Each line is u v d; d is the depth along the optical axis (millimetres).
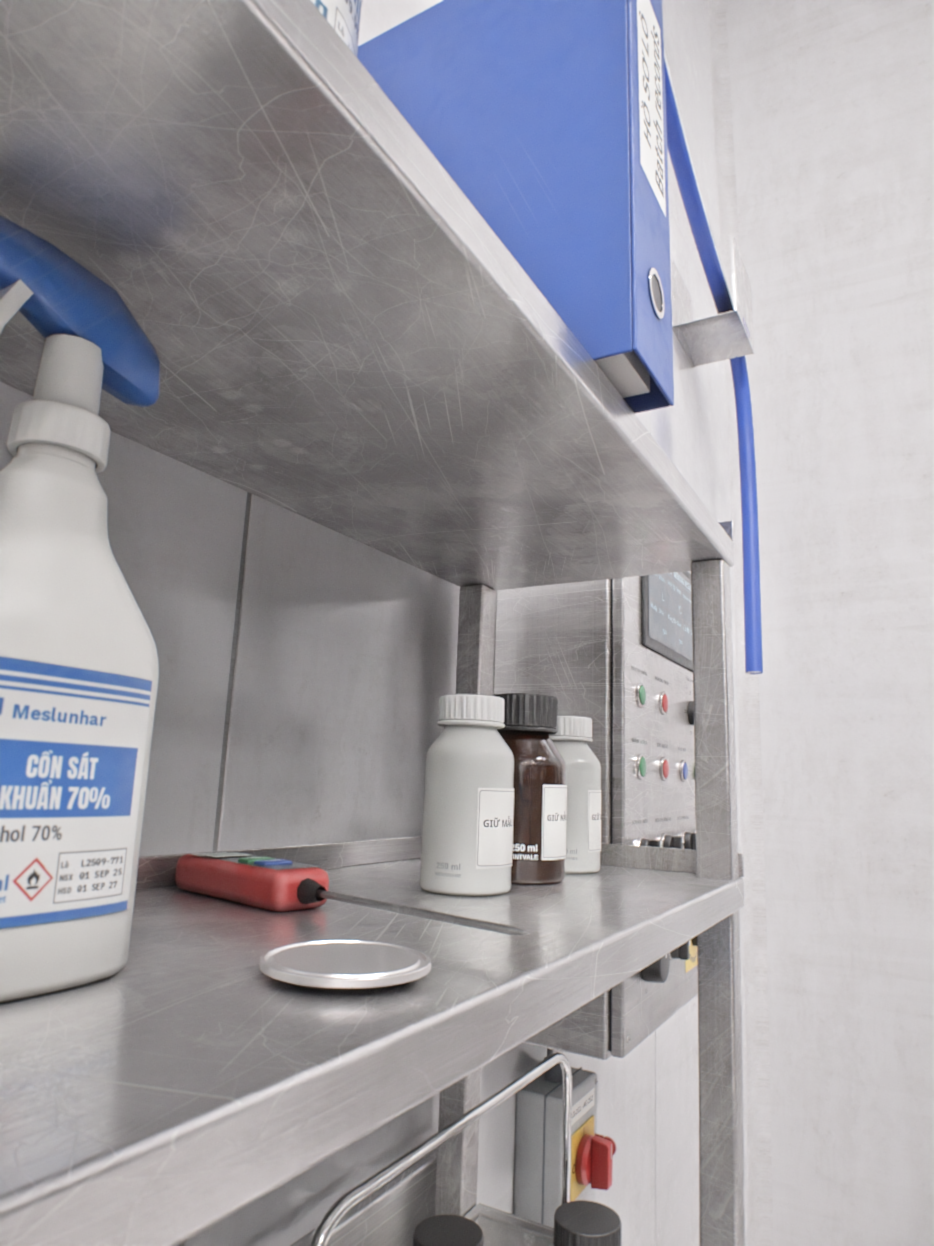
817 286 2298
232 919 389
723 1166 592
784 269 2360
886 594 2046
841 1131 1861
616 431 449
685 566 718
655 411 1619
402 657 760
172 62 220
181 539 538
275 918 397
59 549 269
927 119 2224
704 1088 610
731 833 640
